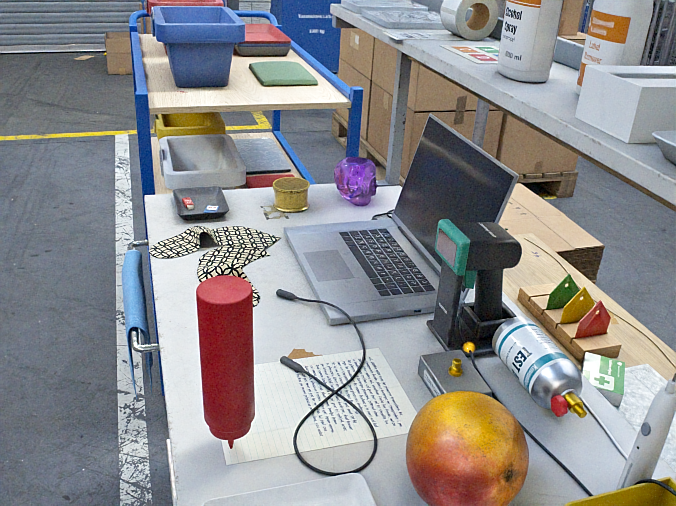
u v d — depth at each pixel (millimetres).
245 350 649
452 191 1081
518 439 630
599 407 830
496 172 977
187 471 699
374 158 3625
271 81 1574
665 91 545
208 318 623
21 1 5655
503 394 844
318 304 1010
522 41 723
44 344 2091
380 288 1035
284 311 987
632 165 525
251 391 683
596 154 566
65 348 2080
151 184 1446
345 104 1496
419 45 910
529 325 854
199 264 1093
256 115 4468
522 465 632
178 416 773
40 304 2292
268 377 847
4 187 3173
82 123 4121
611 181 3740
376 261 1113
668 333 2360
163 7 1650
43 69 5341
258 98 1478
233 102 1438
